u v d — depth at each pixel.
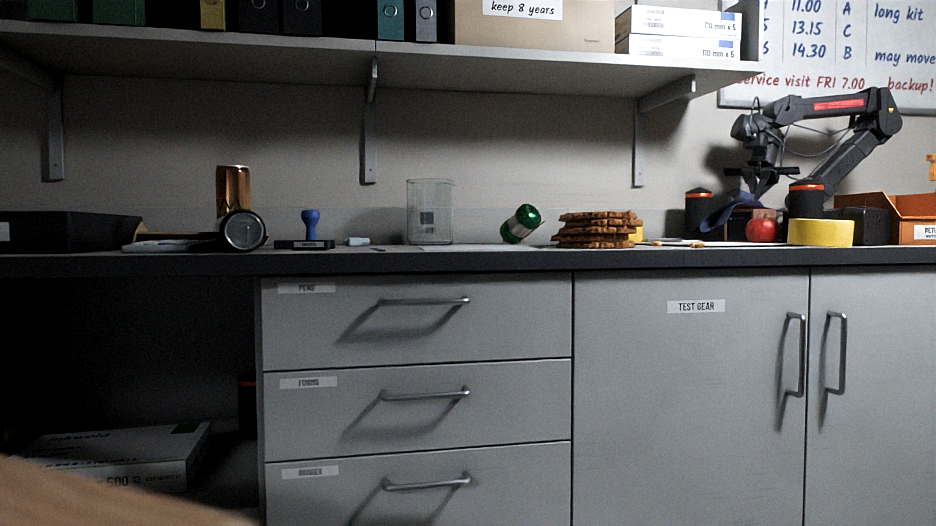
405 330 0.954
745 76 1.368
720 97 1.623
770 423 1.092
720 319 1.061
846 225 1.094
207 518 0.342
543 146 1.552
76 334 1.345
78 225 0.952
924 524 1.170
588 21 1.268
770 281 1.077
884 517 1.151
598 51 1.276
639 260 1.010
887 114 1.475
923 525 1.170
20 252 0.913
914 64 1.742
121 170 1.363
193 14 1.375
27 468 0.416
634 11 1.313
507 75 1.351
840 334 1.074
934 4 1.745
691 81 1.343
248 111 1.409
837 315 1.079
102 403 1.362
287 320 0.918
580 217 1.070
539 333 0.997
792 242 1.142
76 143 1.343
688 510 1.069
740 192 1.425
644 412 1.042
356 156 1.462
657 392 1.045
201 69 1.290
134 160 1.367
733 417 1.076
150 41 1.100
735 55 1.370
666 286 1.038
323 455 0.939
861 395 1.127
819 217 1.249
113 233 1.095
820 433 1.114
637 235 1.431
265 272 0.895
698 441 1.065
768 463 1.095
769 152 1.479
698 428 1.064
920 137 1.774
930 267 1.142
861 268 1.112
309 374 0.929
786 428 1.099
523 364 0.995
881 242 1.188
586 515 1.031
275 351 0.917
